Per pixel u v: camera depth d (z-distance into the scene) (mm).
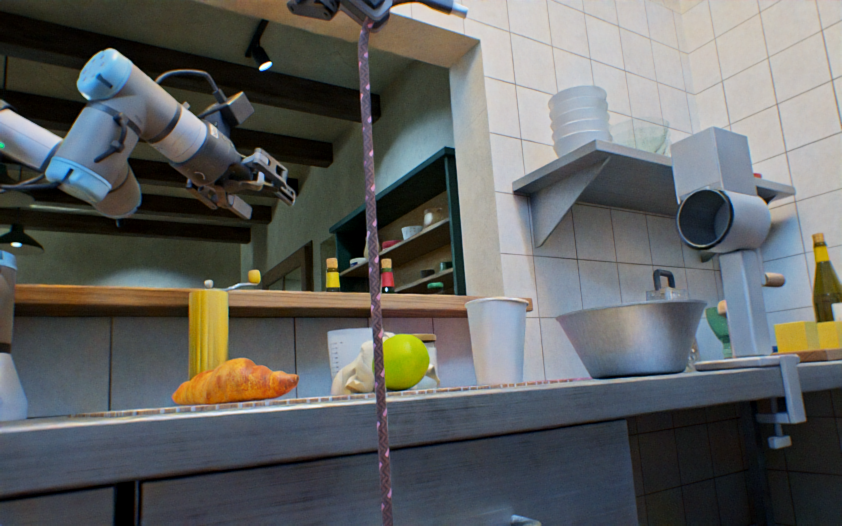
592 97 1321
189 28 3156
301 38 3322
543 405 548
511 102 1479
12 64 3364
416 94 3585
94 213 6021
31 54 3003
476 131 1467
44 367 864
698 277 1762
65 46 3034
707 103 1903
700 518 1568
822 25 1609
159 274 6772
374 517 461
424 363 689
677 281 1703
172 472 378
